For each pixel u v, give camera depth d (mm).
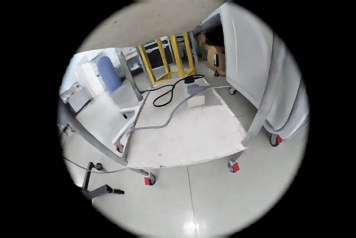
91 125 802
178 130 237
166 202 225
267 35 117
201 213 179
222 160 305
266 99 81
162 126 250
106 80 1626
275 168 196
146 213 190
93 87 2977
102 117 852
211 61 994
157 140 227
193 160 170
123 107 854
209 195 222
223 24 277
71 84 1903
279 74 51
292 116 121
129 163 186
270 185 163
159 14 99
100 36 77
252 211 128
